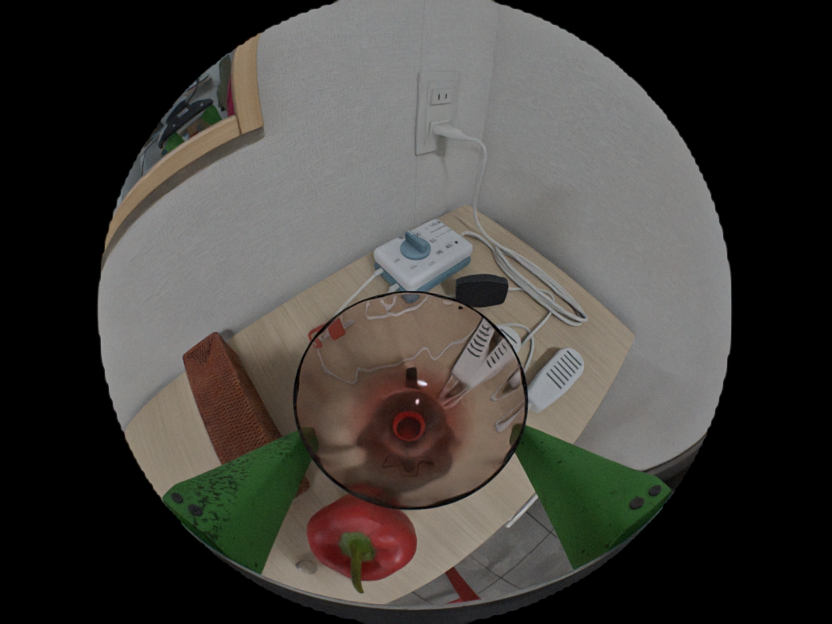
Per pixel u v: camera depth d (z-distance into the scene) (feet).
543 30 0.595
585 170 0.999
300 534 0.637
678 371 0.990
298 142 0.767
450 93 0.957
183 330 0.865
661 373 1.105
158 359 0.815
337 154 0.900
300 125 0.726
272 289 1.105
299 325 1.084
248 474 0.191
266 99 0.580
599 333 1.106
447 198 1.509
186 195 0.599
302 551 0.598
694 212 0.621
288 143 0.745
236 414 0.704
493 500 0.737
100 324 0.432
